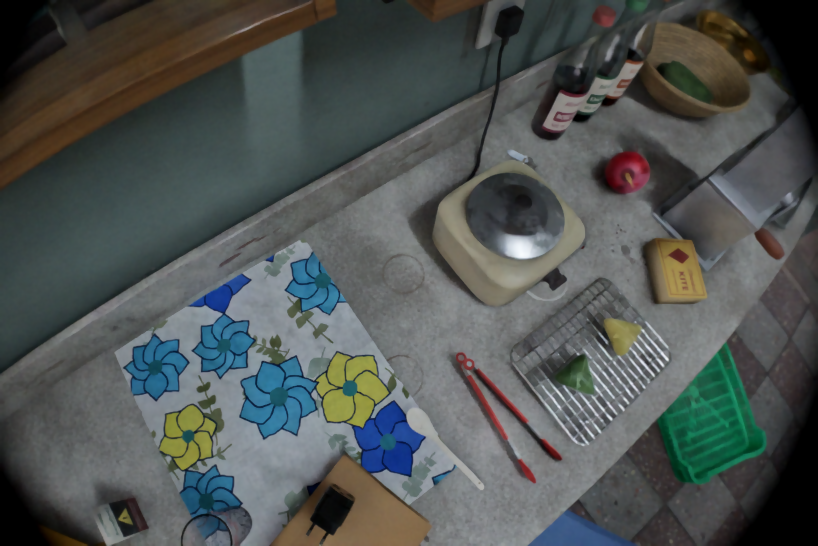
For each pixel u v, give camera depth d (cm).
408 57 50.9
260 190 54.6
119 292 52.4
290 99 44.9
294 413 52.6
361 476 47.4
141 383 53.4
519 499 49.1
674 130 74.9
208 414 52.1
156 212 45.6
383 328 57.6
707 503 120.8
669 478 124.8
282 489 48.8
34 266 39.2
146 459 49.6
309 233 63.4
